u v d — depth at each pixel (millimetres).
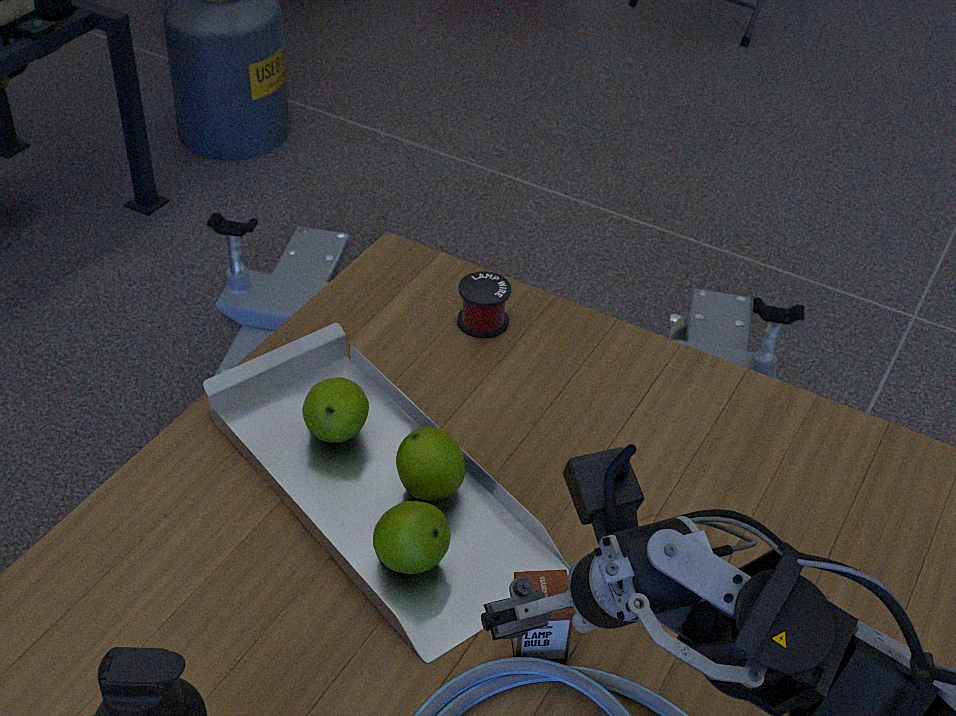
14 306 2703
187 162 3178
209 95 3068
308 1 3933
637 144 3341
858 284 2896
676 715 986
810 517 1174
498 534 1139
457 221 3025
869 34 3922
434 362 1322
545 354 1340
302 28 3787
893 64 3770
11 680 1000
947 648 1063
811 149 3360
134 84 2797
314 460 1202
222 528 1133
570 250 2951
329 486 1177
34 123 3294
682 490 1194
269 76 3099
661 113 3476
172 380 2541
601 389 1300
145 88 3463
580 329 1376
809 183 3227
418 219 3024
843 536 1157
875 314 2810
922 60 3799
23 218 2958
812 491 1200
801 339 2730
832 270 2934
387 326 1365
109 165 3152
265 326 2438
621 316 2766
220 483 1175
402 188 3127
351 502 1162
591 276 2875
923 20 4020
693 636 780
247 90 3076
